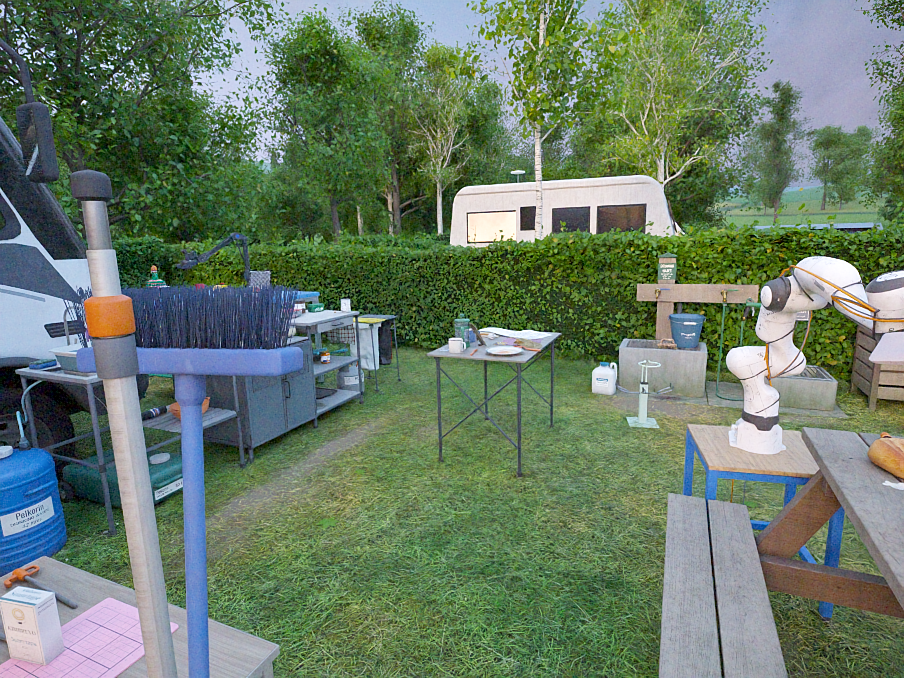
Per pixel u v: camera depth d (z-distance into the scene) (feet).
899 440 4.222
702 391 13.973
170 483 8.958
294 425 11.602
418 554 7.164
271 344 1.932
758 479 5.747
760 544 5.015
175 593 6.608
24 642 2.457
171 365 1.930
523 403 13.895
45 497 7.330
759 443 6.133
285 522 8.243
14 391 8.759
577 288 17.385
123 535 7.984
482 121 106.246
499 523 8.041
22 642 2.461
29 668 2.442
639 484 9.168
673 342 14.203
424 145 96.734
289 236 112.824
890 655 5.355
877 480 4.104
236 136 43.393
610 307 17.017
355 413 13.342
